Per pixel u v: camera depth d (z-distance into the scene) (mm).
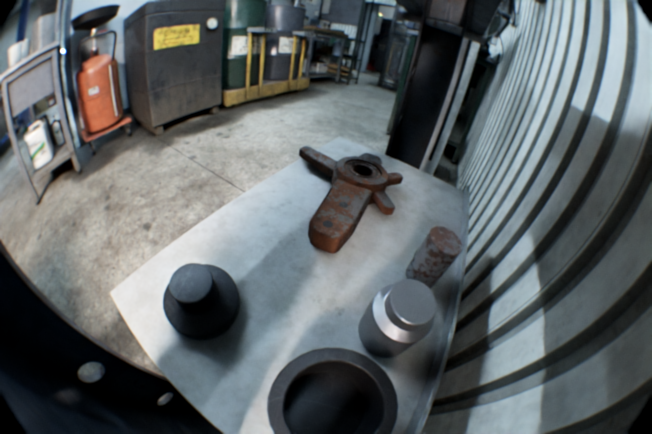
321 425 133
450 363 383
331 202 309
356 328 216
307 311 224
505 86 816
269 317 211
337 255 286
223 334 188
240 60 1710
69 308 393
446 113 731
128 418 73
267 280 244
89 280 504
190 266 188
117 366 84
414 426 130
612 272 93
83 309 422
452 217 387
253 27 1565
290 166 427
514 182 489
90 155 1063
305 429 129
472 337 346
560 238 217
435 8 325
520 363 179
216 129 1489
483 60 1139
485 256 490
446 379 335
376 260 289
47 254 473
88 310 429
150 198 873
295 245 288
